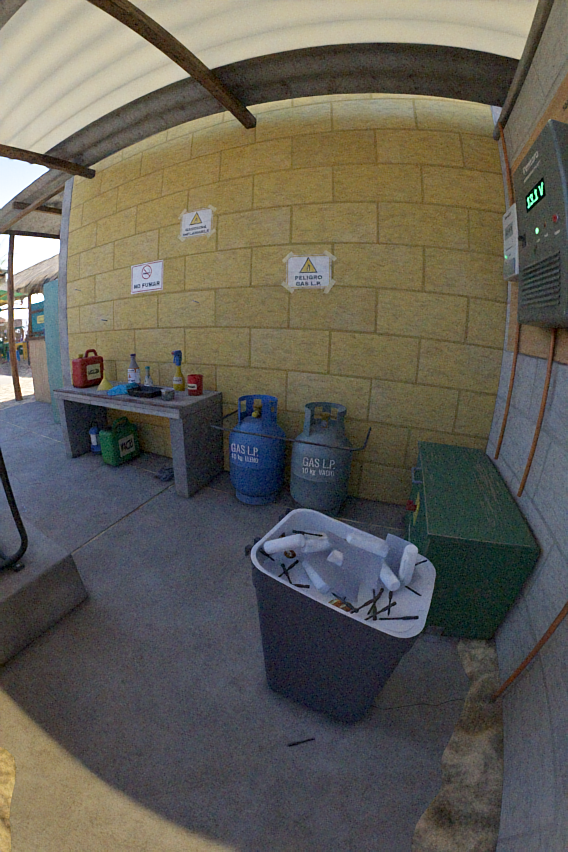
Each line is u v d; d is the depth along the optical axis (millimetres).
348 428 1658
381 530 1435
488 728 457
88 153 1571
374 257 1369
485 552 703
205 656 789
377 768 434
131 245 1875
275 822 316
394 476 1624
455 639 792
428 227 1223
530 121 551
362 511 1602
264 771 450
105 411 2352
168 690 658
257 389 1802
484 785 300
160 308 1912
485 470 1100
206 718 588
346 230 1379
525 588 681
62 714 499
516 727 389
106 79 830
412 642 412
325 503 1477
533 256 634
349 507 1643
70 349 2383
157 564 1176
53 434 2549
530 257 656
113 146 1519
